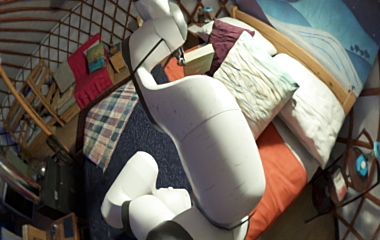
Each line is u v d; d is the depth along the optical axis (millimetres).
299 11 687
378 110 259
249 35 782
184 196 690
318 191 758
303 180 591
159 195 558
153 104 230
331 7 410
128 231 297
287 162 657
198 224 165
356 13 242
